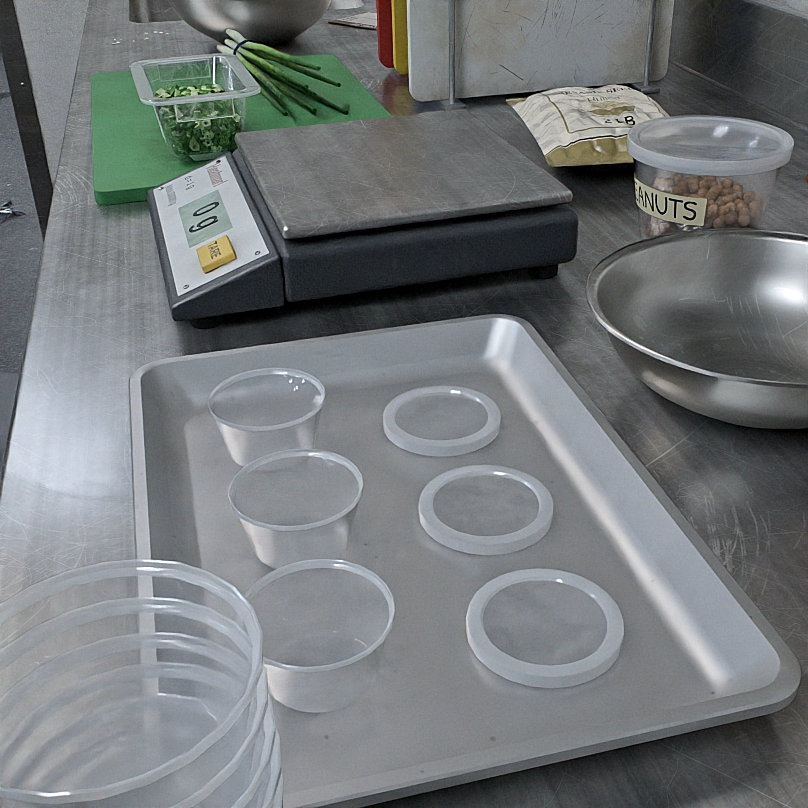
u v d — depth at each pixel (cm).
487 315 64.3
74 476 55.0
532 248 72.4
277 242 69.1
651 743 38.8
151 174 93.8
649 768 37.8
